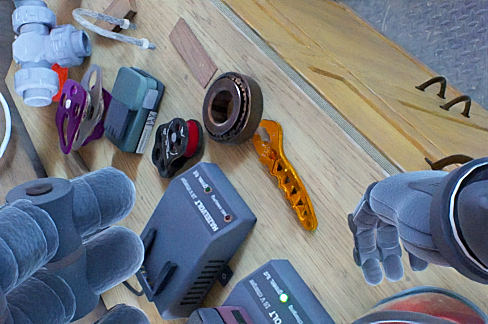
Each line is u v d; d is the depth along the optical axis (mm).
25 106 1203
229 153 732
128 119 849
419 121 842
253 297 606
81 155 1008
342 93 771
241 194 708
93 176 146
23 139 1158
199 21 809
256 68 715
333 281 595
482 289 486
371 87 866
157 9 889
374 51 1235
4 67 1358
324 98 689
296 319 580
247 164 707
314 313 583
